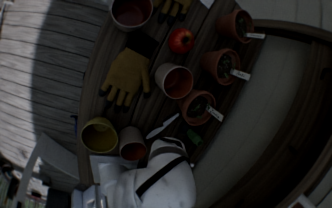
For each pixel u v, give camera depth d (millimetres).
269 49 326
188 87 309
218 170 420
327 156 69
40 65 609
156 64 314
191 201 123
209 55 315
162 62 318
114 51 253
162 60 315
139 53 267
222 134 446
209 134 430
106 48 241
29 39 425
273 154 231
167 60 321
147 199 122
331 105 114
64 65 746
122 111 337
